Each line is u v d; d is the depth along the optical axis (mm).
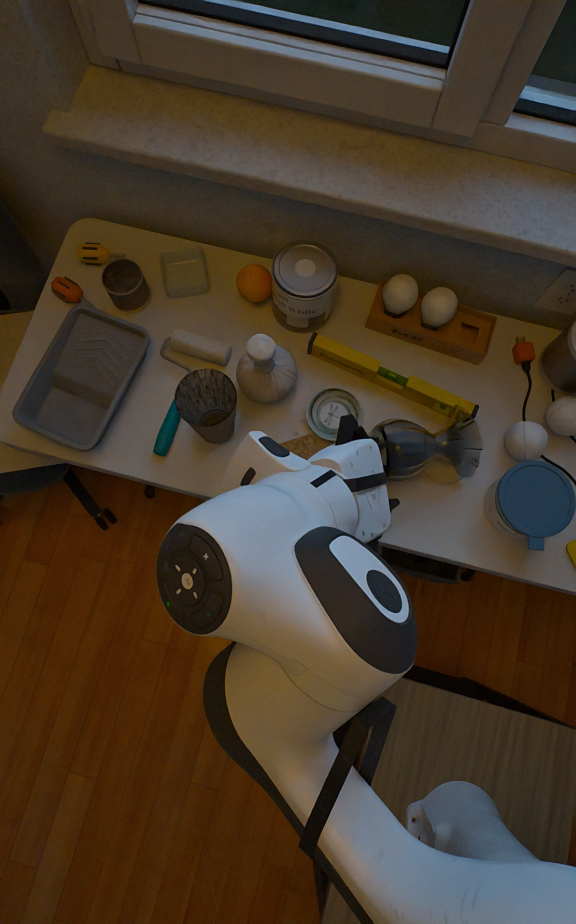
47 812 1437
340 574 340
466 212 760
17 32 682
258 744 370
